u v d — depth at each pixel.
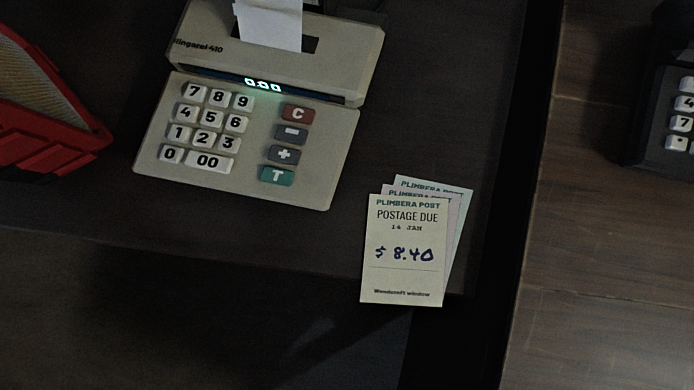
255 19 0.373
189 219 0.457
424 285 0.453
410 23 0.492
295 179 0.418
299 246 0.457
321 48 0.407
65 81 0.473
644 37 0.455
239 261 0.454
